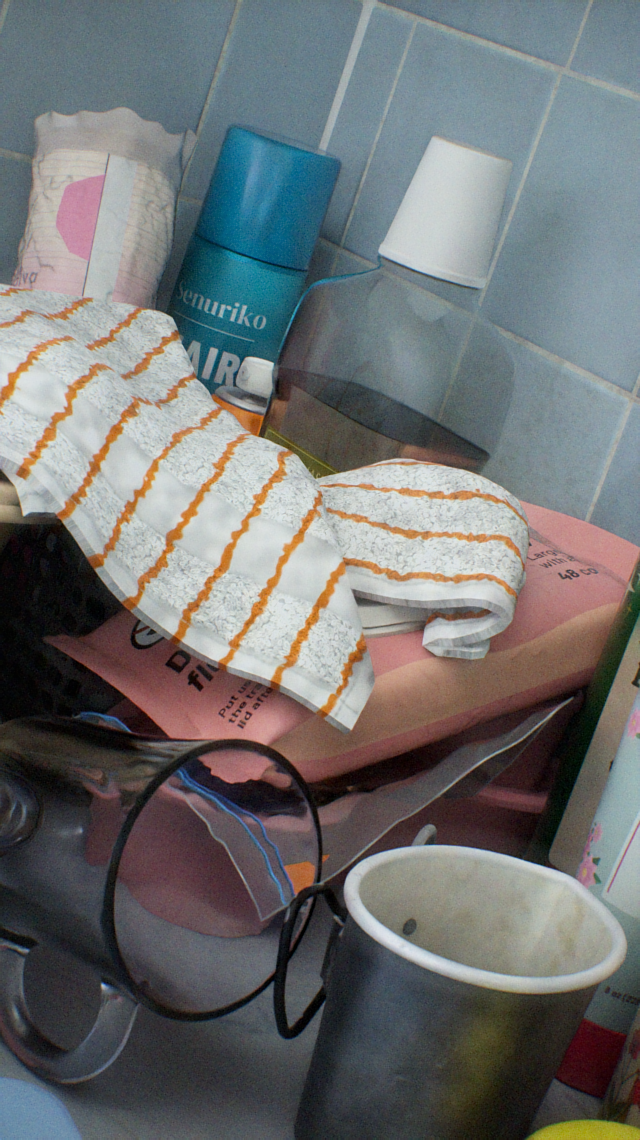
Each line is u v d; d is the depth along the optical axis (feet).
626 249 3.223
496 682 2.780
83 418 2.667
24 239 3.413
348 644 2.611
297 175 3.512
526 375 3.349
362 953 2.178
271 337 3.590
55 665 3.029
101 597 2.969
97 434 2.667
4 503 2.531
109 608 2.965
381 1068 2.175
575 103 3.340
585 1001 2.259
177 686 2.675
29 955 2.480
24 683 3.089
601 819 2.625
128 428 2.701
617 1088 2.419
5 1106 2.161
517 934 2.446
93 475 2.618
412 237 3.176
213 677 2.666
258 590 2.639
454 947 2.439
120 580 2.575
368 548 2.743
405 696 2.681
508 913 2.444
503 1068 2.193
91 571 2.978
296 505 2.706
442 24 3.599
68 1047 2.316
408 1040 2.159
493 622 2.668
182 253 3.732
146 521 2.652
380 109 3.691
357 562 2.732
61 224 3.359
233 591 2.638
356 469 2.879
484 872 2.434
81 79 3.533
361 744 2.669
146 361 3.064
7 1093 2.184
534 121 3.403
